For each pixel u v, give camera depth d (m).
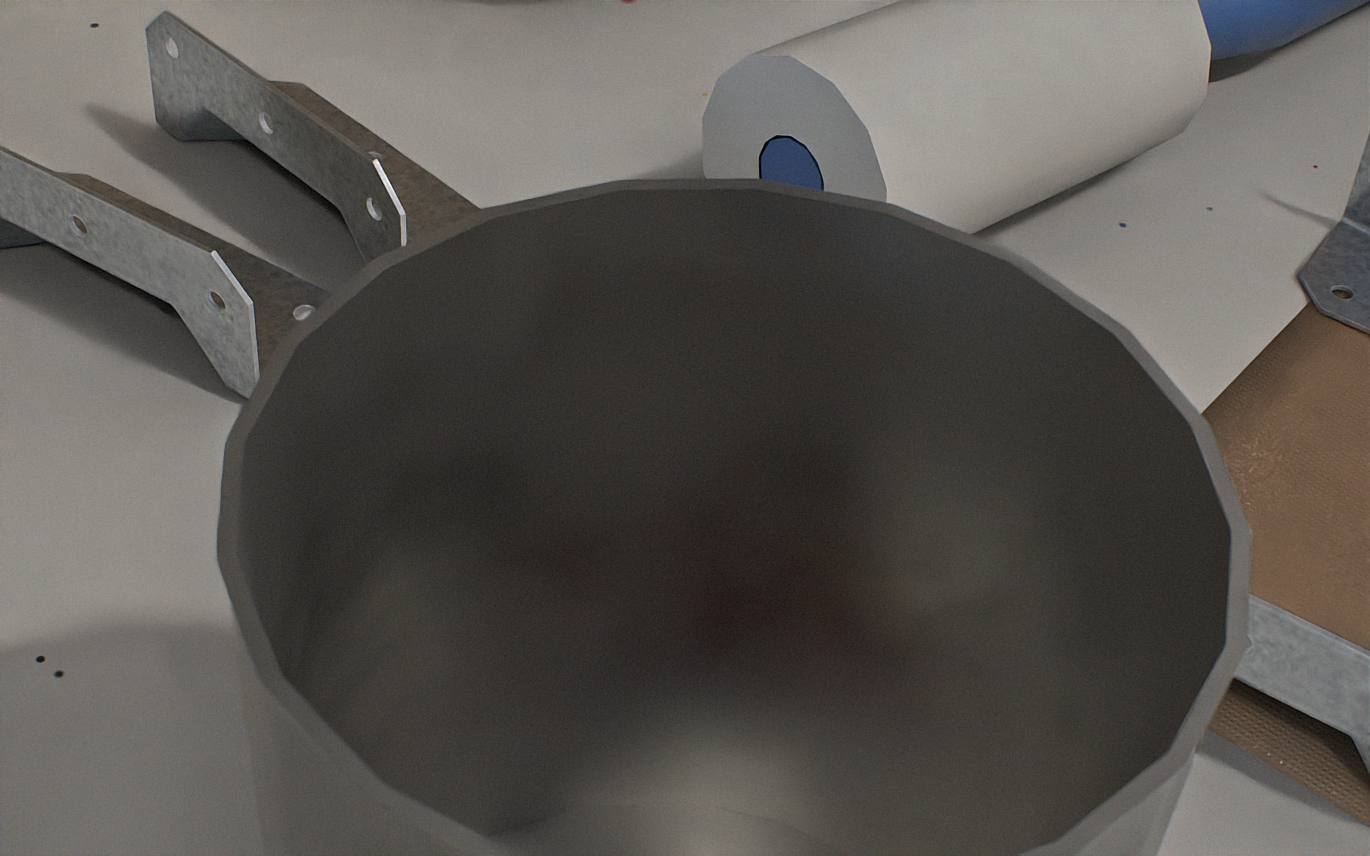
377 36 0.479
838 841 0.320
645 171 0.447
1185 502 0.223
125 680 0.341
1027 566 0.260
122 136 0.447
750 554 0.287
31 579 0.356
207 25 0.479
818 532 0.281
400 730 0.286
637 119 0.461
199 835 0.320
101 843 0.318
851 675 0.296
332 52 0.474
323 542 0.245
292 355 0.221
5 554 0.359
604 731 0.313
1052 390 0.243
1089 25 0.412
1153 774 0.187
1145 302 0.425
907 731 0.296
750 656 0.301
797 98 0.384
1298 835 0.331
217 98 0.423
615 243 0.250
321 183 0.408
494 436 0.263
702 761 0.319
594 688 0.306
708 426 0.272
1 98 0.455
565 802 0.322
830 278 0.252
